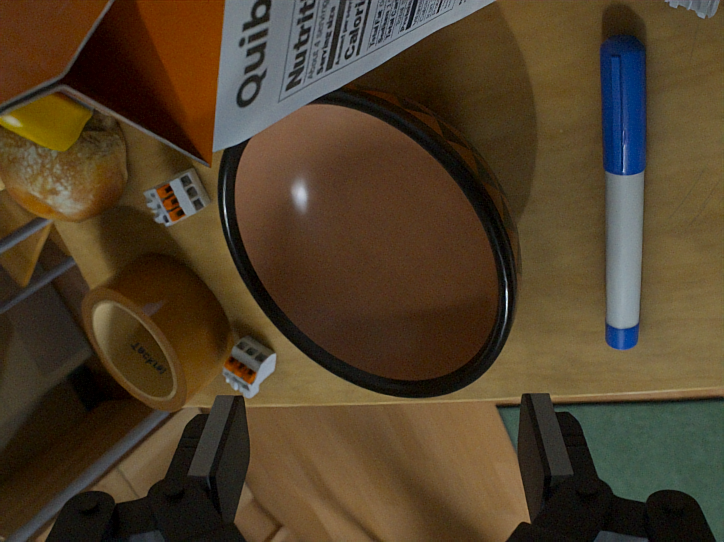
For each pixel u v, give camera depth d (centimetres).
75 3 10.7
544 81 30.2
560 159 31.6
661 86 27.5
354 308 37.9
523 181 33.2
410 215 34.7
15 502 230.4
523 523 14.6
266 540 257.2
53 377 261.0
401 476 207.3
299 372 49.8
